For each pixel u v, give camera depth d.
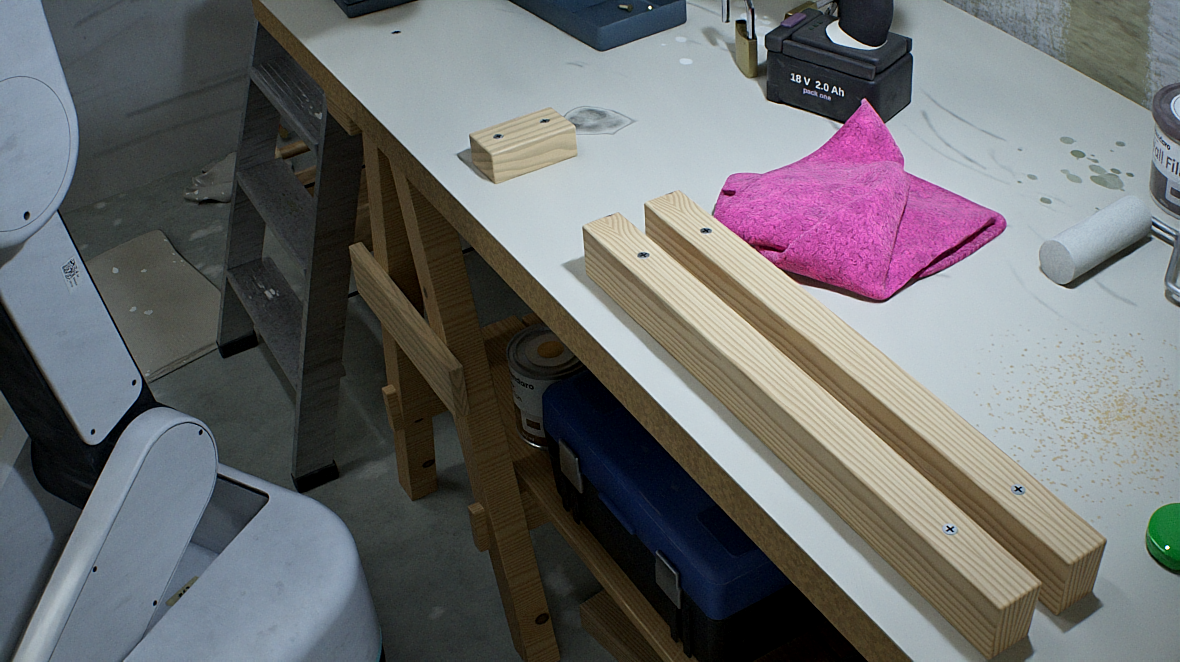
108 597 1.226
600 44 1.281
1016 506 0.711
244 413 2.145
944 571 0.691
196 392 2.197
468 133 1.175
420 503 1.954
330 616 1.309
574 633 1.740
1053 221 1.007
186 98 2.730
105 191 2.739
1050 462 0.797
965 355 0.886
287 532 1.390
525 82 1.247
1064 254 0.923
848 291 0.952
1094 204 1.023
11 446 1.285
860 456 0.753
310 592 1.321
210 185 2.726
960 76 1.207
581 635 1.737
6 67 0.952
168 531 1.291
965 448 0.751
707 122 1.161
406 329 1.538
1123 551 0.733
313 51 1.344
